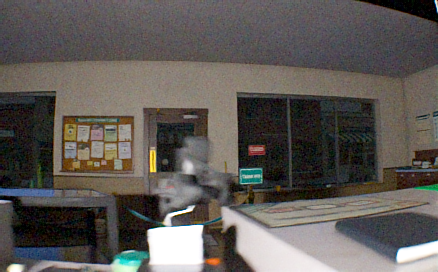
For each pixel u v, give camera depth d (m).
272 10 3.718
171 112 5.544
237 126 5.925
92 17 3.713
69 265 0.813
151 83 5.562
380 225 0.432
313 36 4.499
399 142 6.340
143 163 5.374
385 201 0.783
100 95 5.384
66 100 5.267
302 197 5.803
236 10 3.737
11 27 3.632
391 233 0.373
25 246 1.708
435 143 5.466
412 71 5.962
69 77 5.317
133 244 4.576
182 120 5.584
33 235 4.498
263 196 5.679
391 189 6.180
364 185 6.037
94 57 5.241
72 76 5.329
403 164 6.304
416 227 0.381
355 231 0.425
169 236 0.532
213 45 4.940
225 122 5.709
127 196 5.279
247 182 2.867
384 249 0.329
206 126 5.625
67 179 5.125
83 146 5.227
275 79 5.964
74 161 5.169
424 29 3.828
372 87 6.352
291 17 3.892
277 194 5.727
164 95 5.578
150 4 3.511
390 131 6.321
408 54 4.952
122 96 5.450
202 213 5.464
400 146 6.335
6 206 0.784
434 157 5.469
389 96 6.416
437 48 4.485
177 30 4.316
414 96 6.123
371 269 0.298
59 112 5.223
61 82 5.282
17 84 5.123
